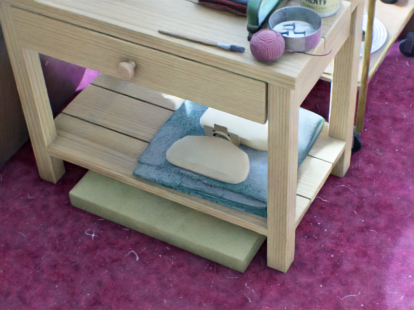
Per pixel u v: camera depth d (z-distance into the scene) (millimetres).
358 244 1904
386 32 2111
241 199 1819
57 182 2083
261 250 1904
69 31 1674
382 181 2040
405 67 2345
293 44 1501
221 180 1836
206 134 1920
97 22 1619
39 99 1909
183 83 1610
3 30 1787
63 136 2022
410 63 2356
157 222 1917
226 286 1836
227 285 1838
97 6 1644
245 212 1826
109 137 2013
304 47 1507
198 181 1862
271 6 1560
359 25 1766
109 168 1939
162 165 1890
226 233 1885
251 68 1501
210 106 1615
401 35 2407
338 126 1950
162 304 1810
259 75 1502
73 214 2005
